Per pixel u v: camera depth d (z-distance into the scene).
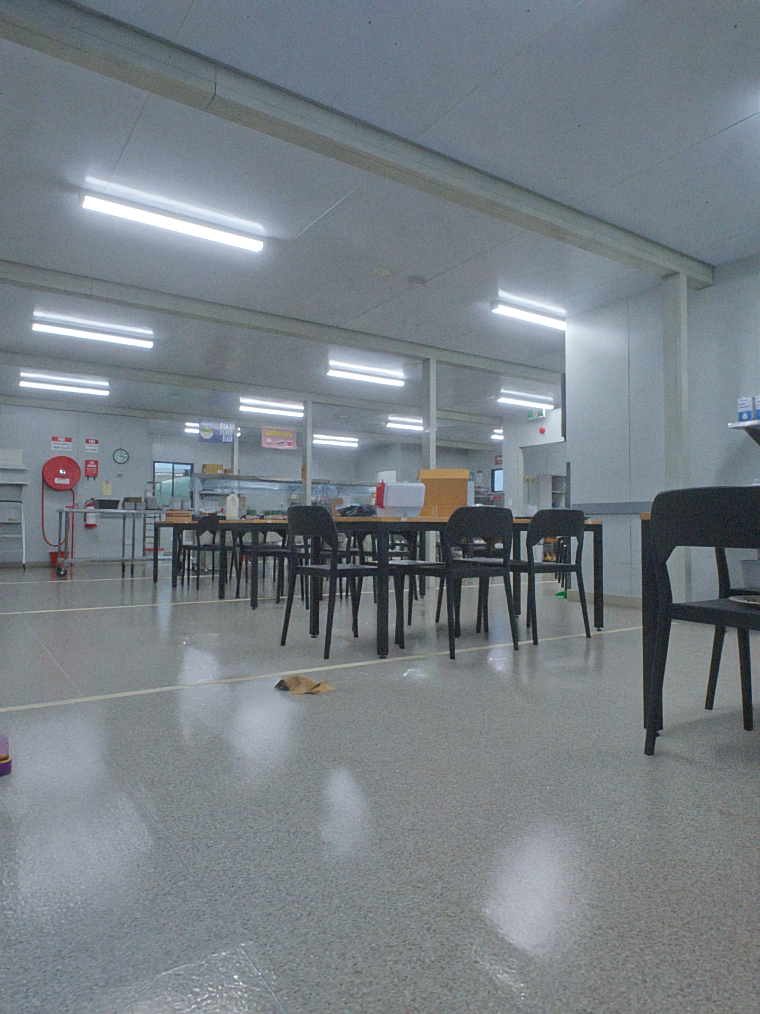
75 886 1.225
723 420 4.938
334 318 6.324
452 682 2.860
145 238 4.589
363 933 1.089
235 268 5.114
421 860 1.329
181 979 0.976
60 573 8.540
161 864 1.306
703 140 3.389
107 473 11.040
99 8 2.551
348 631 4.240
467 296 5.695
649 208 4.113
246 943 1.061
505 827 1.478
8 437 10.249
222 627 4.372
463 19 2.594
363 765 1.857
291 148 3.485
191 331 6.777
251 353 7.621
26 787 1.685
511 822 1.503
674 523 1.902
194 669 3.086
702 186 3.844
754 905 1.177
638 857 1.347
